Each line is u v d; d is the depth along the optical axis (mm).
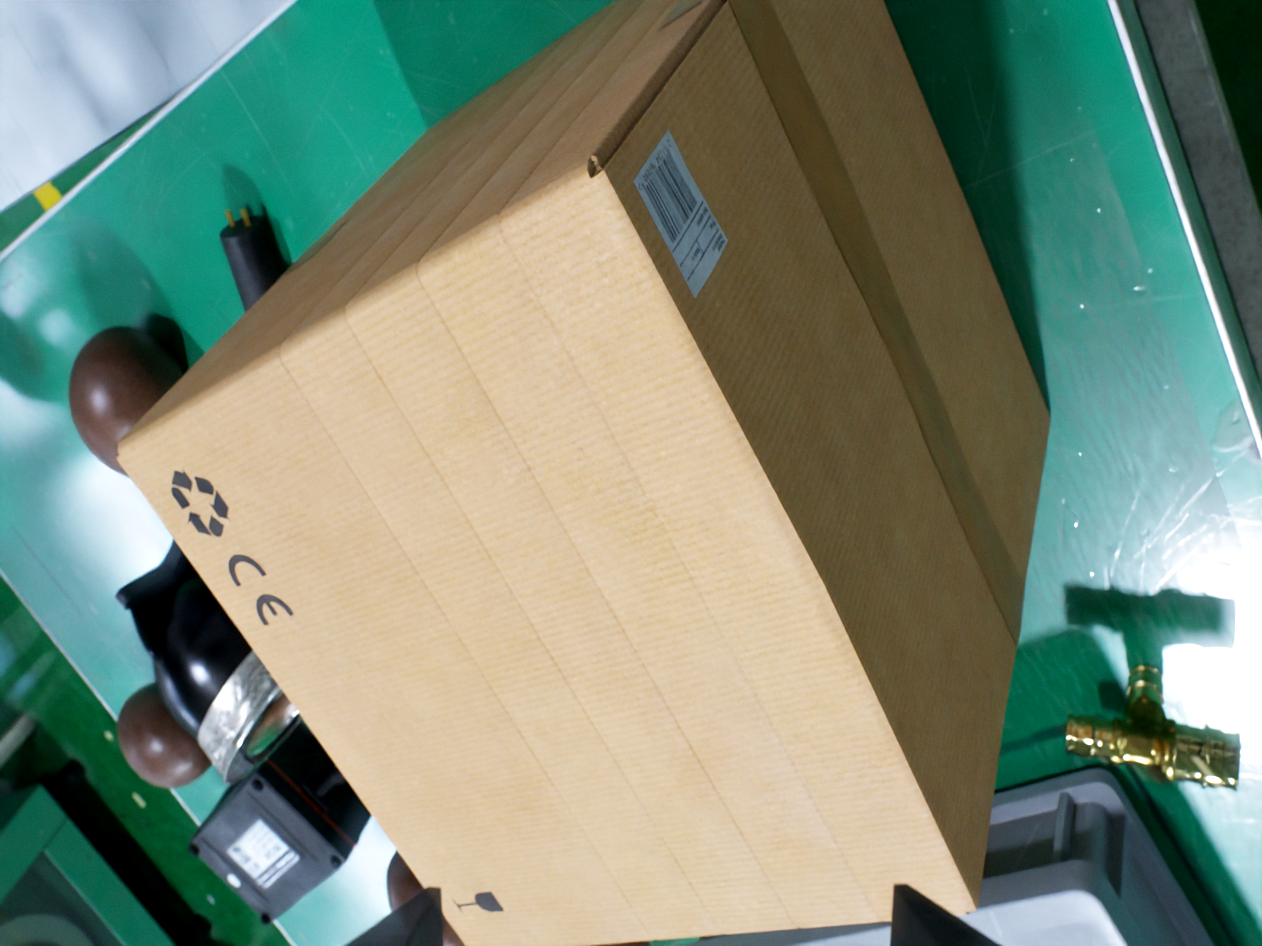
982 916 526
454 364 293
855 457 316
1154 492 469
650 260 258
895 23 416
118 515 752
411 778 395
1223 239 994
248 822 794
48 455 748
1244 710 505
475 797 386
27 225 1867
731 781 334
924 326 380
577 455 293
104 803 2810
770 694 310
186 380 377
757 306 289
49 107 754
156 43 695
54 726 2706
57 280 658
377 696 379
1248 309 1015
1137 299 432
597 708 340
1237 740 471
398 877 766
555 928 408
